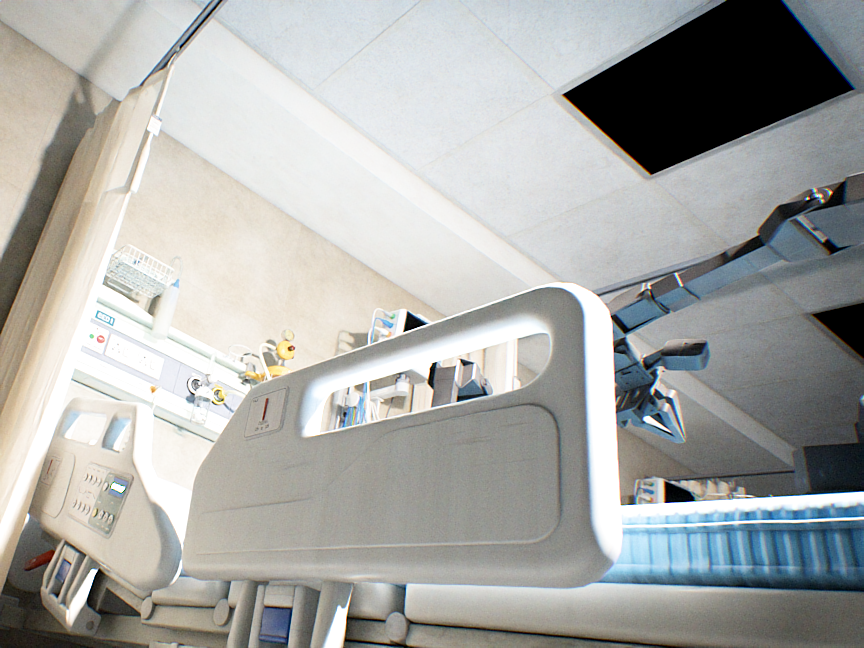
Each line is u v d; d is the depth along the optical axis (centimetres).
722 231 300.4
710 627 60.1
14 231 243.2
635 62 241.6
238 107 273.1
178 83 269.3
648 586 65.0
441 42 248.5
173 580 121.4
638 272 332.5
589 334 72.4
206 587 118.8
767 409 413.1
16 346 200.1
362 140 290.8
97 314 245.0
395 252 331.3
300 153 287.4
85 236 207.8
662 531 66.5
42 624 182.2
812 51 228.5
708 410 398.1
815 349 356.7
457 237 312.9
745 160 267.8
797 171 268.0
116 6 246.0
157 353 255.4
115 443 166.6
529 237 326.0
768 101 245.5
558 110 263.5
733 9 221.5
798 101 243.7
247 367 270.8
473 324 85.0
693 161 271.6
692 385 395.3
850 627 53.7
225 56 257.3
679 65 239.8
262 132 281.8
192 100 275.1
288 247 317.3
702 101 249.7
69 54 269.2
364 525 85.0
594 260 331.1
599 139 270.9
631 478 425.8
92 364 239.0
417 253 328.6
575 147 276.6
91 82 278.8
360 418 264.0
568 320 74.6
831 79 235.2
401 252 330.4
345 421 285.6
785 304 332.4
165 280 261.4
